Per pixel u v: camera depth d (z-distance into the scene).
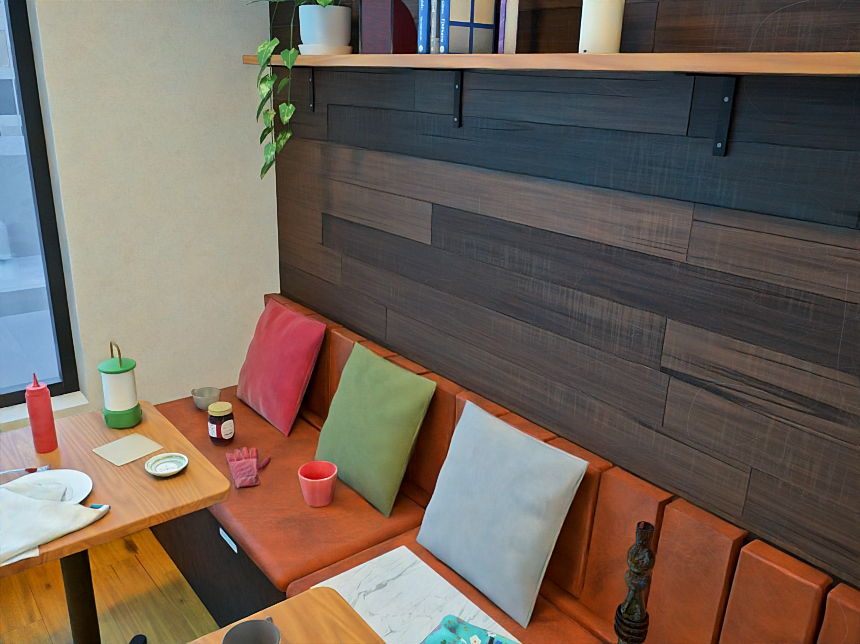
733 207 1.331
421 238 2.081
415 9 1.923
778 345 1.311
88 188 2.323
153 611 2.332
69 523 1.498
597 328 1.633
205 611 2.339
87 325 2.436
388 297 2.268
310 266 2.628
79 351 2.487
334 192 2.407
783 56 1.021
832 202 1.196
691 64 1.130
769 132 1.255
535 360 1.806
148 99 2.363
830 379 1.249
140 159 2.398
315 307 2.657
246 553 1.957
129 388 1.909
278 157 2.670
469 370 2.020
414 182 2.061
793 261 1.262
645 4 1.396
